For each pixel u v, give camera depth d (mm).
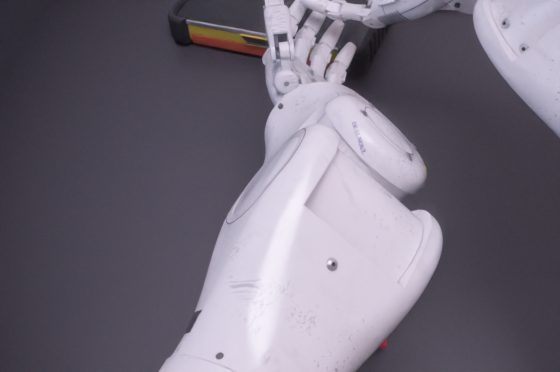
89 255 592
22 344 540
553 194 641
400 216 388
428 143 676
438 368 535
